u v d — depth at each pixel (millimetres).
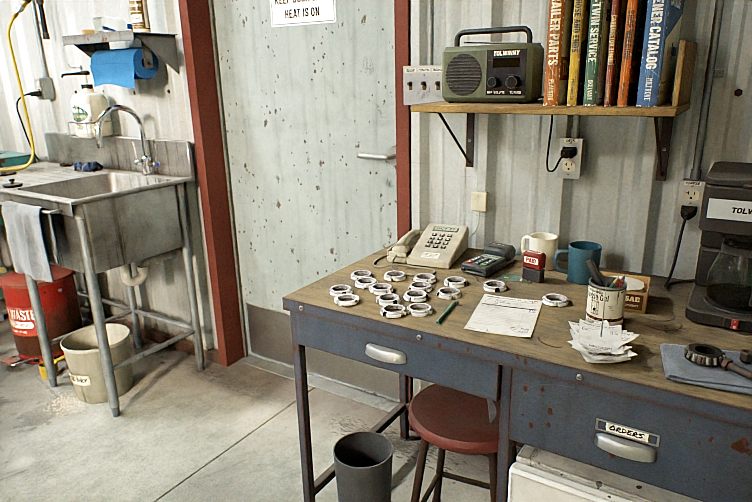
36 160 3171
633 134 1533
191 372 2649
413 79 1745
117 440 2167
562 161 1569
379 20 1942
